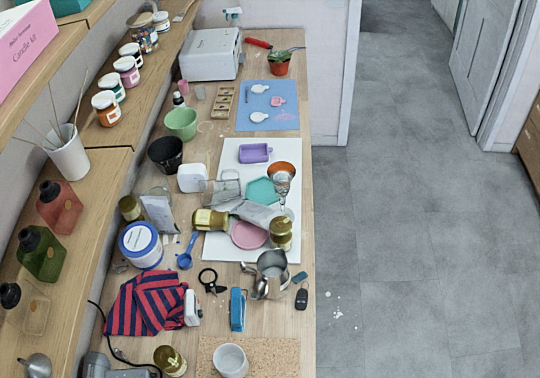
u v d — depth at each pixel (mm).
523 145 2333
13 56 395
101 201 664
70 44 486
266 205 1160
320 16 1868
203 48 1537
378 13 4027
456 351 1674
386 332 1782
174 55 1008
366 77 3140
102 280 1025
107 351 896
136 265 1019
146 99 855
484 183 2352
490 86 2266
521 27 1784
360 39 3589
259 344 905
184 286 999
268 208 1077
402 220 2202
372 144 2612
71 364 486
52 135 664
